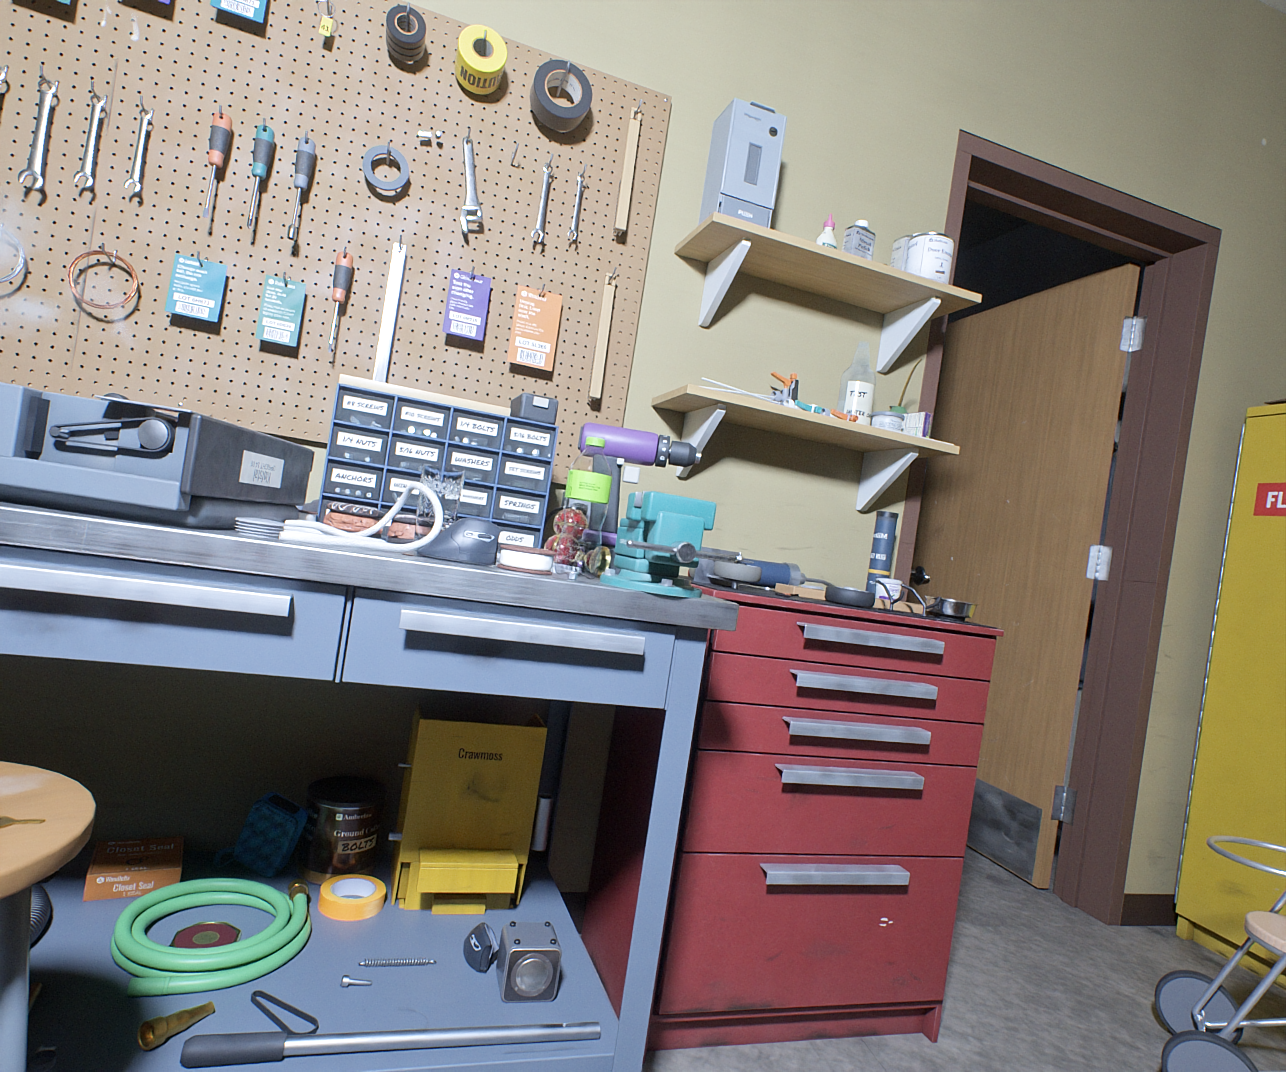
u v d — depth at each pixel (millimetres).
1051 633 2651
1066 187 2198
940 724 1562
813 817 1478
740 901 1436
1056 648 2622
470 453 1502
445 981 1233
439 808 1443
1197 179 2354
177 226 1491
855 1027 1589
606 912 1675
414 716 1559
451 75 1637
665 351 1841
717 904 1421
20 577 811
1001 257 4140
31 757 1475
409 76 1611
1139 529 2451
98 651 865
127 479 846
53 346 1458
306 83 1551
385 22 1592
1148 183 2294
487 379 1688
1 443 838
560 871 1814
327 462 1290
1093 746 2476
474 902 1453
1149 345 2494
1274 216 2462
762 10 1882
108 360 1465
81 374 1452
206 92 1497
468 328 1624
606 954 1638
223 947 1170
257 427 1550
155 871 1353
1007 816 2717
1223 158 2383
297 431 1573
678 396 1667
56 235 1431
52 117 1423
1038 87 2153
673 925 1395
